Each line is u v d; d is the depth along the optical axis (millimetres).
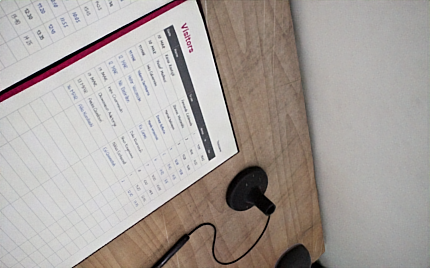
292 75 511
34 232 383
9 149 330
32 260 397
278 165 586
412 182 479
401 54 378
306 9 456
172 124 421
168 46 374
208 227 558
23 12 287
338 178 633
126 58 356
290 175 618
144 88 380
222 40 420
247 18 425
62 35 313
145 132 405
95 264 464
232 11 409
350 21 409
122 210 436
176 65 389
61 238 405
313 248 794
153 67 375
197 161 469
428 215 489
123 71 359
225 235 591
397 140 457
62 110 342
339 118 531
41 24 298
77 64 335
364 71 436
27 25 293
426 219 498
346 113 511
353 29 412
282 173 602
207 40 397
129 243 481
